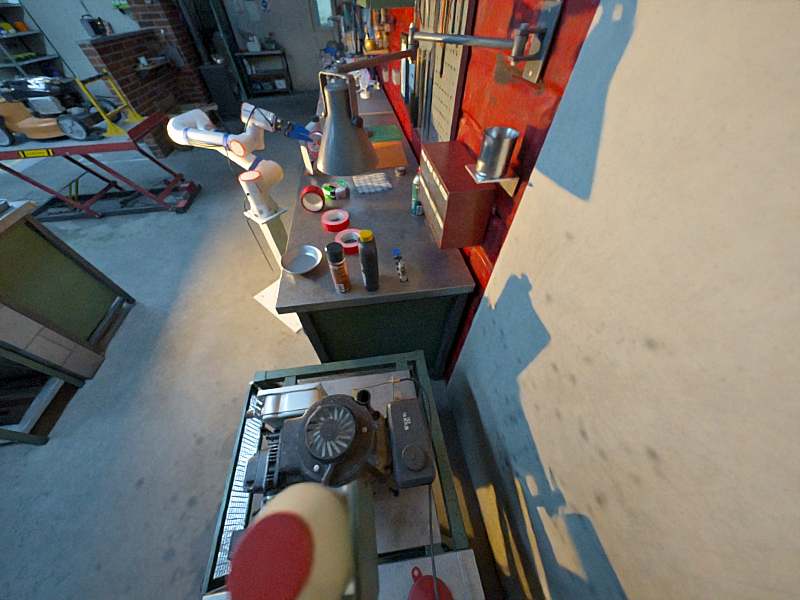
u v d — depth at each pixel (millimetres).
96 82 5919
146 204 2747
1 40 4995
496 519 1009
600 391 456
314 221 1185
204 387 1621
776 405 253
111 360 1763
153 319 1978
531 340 643
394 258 996
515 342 719
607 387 441
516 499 822
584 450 510
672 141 311
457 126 959
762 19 235
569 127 457
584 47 411
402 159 1576
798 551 250
